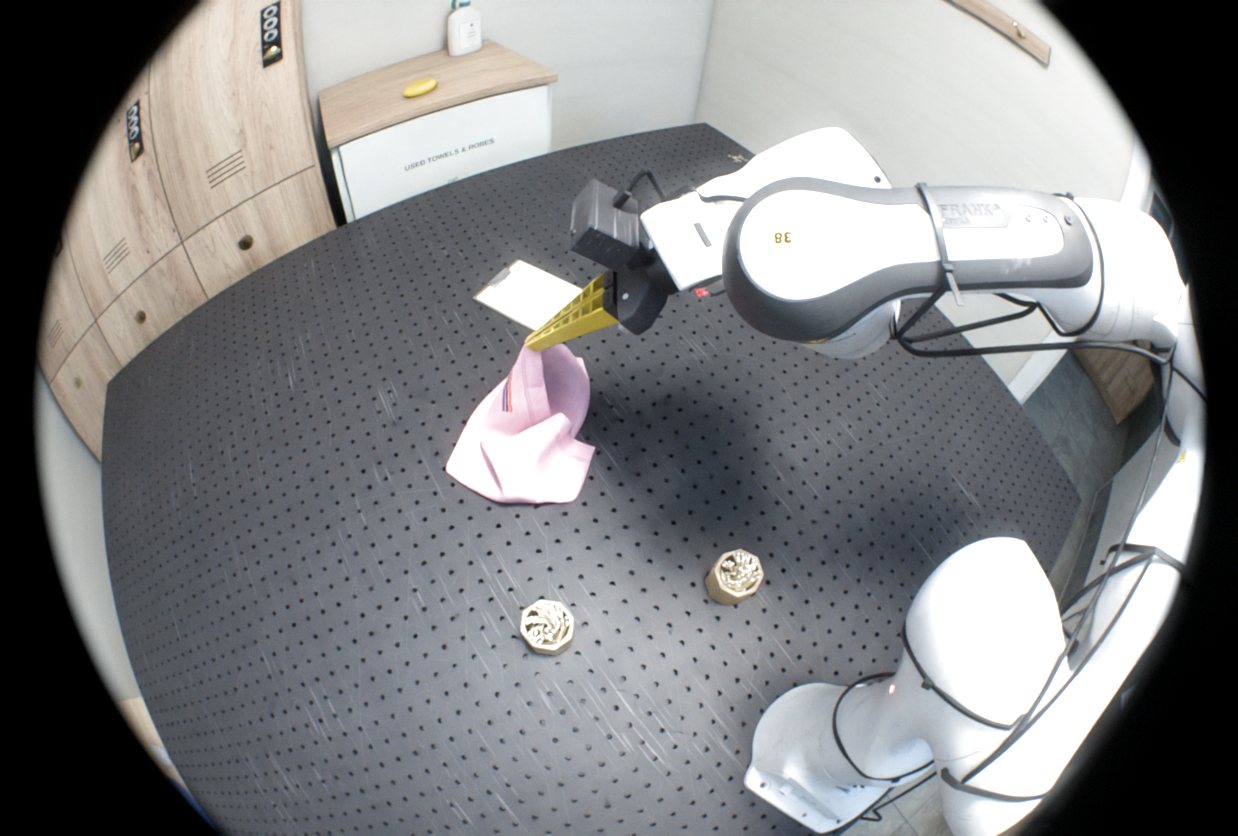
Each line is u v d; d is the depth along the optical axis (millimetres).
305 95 744
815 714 396
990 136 936
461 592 558
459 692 481
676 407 708
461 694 480
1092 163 622
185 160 611
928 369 795
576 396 645
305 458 615
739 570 538
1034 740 136
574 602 554
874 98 1231
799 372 761
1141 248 152
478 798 409
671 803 424
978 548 234
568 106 1675
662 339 772
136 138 423
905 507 646
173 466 569
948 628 213
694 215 372
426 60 1153
